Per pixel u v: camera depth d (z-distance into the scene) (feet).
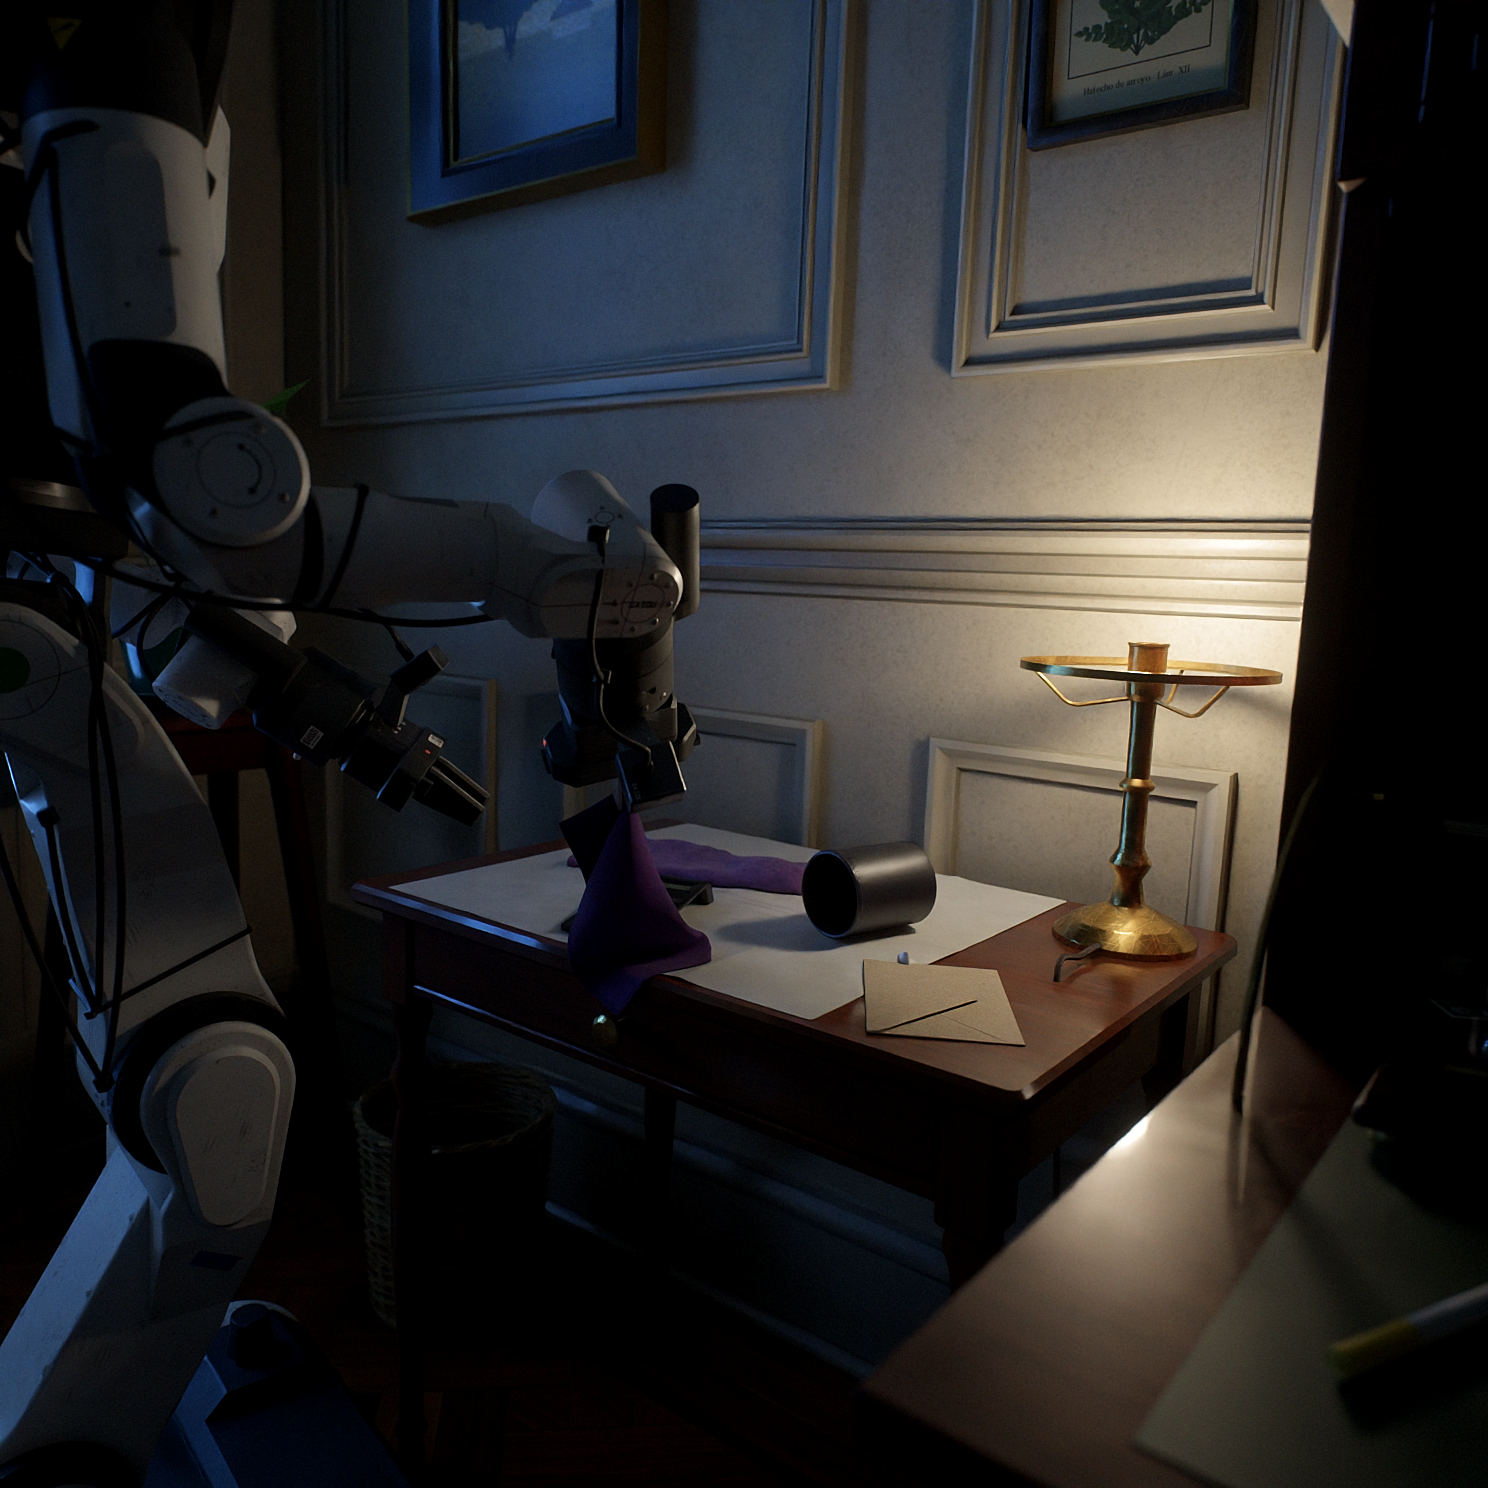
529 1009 3.663
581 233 5.581
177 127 2.074
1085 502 4.187
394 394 6.487
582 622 2.548
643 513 5.485
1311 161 3.632
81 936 2.809
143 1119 2.838
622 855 3.275
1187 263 3.909
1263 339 3.747
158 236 2.042
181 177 2.077
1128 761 3.640
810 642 4.965
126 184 2.014
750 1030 2.996
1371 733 2.667
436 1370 4.949
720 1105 3.209
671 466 5.356
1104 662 3.977
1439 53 2.064
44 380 2.467
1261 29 3.714
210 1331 3.128
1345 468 2.293
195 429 2.012
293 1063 3.057
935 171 4.438
